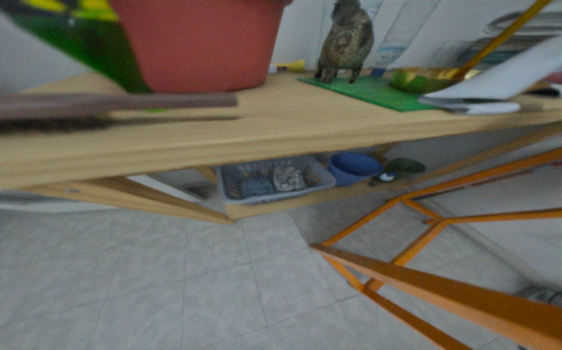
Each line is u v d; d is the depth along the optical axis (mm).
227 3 132
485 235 776
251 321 569
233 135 127
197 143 117
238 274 682
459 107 189
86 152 104
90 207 849
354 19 199
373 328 561
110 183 207
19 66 310
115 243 774
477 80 157
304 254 752
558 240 580
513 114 191
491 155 597
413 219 916
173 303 603
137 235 808
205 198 1005
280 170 827
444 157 811
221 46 162
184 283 653
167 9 124
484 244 787
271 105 188
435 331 315
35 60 306
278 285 655
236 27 152
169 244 776
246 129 136
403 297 632
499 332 128
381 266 268
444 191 818
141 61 164
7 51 287
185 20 133
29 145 109
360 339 540
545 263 630
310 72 401
